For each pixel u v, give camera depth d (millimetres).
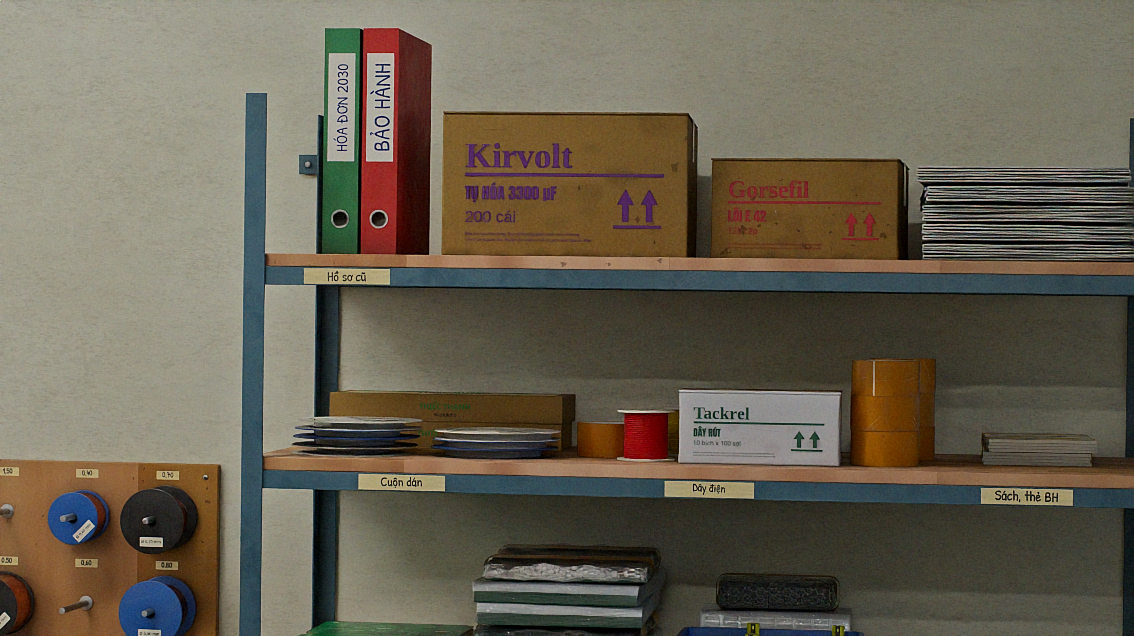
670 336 4052
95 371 4187
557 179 3693
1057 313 3966
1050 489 3524
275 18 4142
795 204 3685
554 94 4078
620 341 4064
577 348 4074
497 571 3696
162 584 4063
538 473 3628
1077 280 3518
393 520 4117
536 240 3696
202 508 4143
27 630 4186
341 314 4128
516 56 4086
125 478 4162
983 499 3537
